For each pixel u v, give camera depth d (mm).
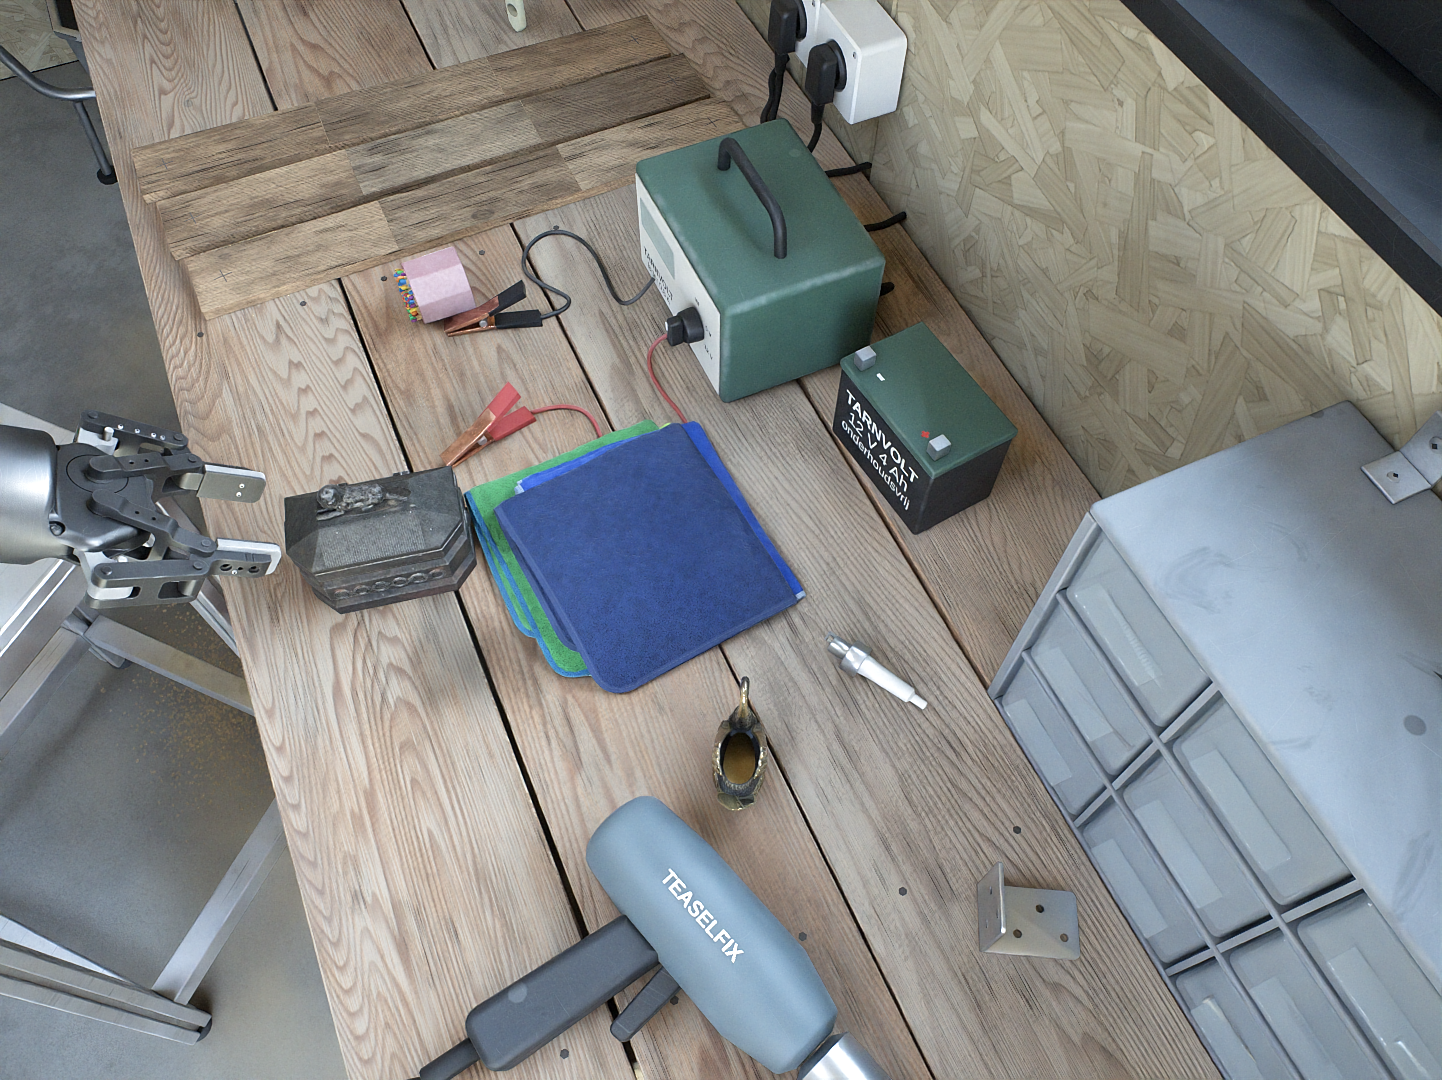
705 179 832
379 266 942
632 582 755
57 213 2223
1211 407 688
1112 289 737
